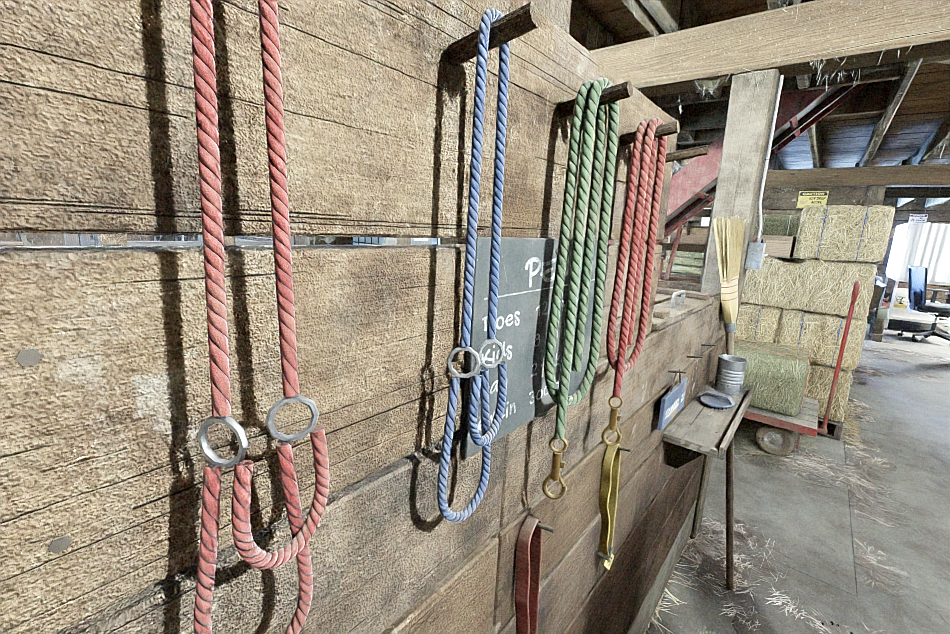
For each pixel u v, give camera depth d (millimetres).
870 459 2667
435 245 398
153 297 210
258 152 237
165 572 235
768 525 1999
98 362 198
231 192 229
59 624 202
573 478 682
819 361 2934
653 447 1065
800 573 1719
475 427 350
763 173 1600
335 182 276
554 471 510
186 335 224
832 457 2668
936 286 8293
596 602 899
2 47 161
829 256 2834
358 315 307
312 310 278
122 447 210
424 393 375
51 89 172
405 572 395
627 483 940
